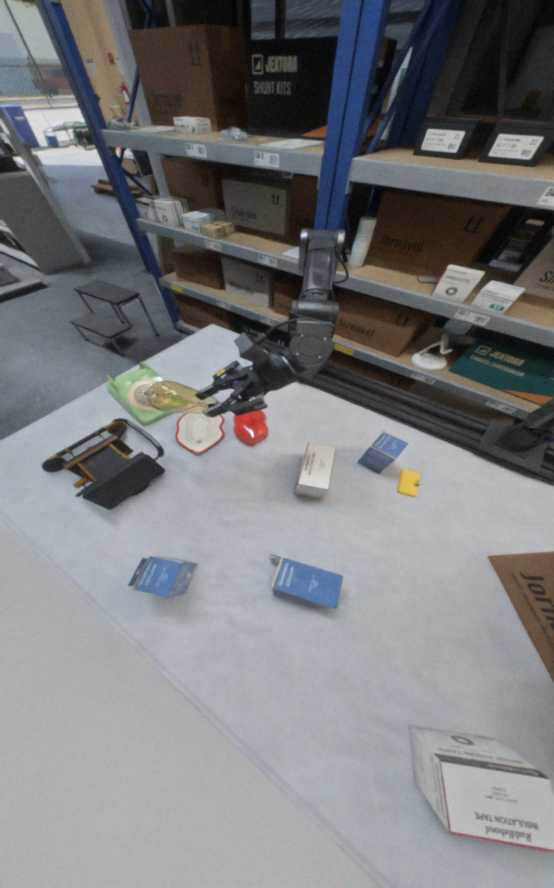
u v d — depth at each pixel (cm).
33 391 199.7
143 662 47.9
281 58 97.4
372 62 72.0
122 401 82.3
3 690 28.5
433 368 136.1
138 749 31.9
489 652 50.0
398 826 38.4
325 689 47.0
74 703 32.2
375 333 140.1
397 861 36.7
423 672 48.3
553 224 318.5
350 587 56.3
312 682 47.5
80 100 201.4
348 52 72.5
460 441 75.3
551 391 115.8
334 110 82.3
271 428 81.4
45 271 311.8
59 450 76.5
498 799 34.2
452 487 69.9
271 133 115.9
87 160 721.2
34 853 19.4
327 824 38.5
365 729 44.1
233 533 62.8
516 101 126.0
